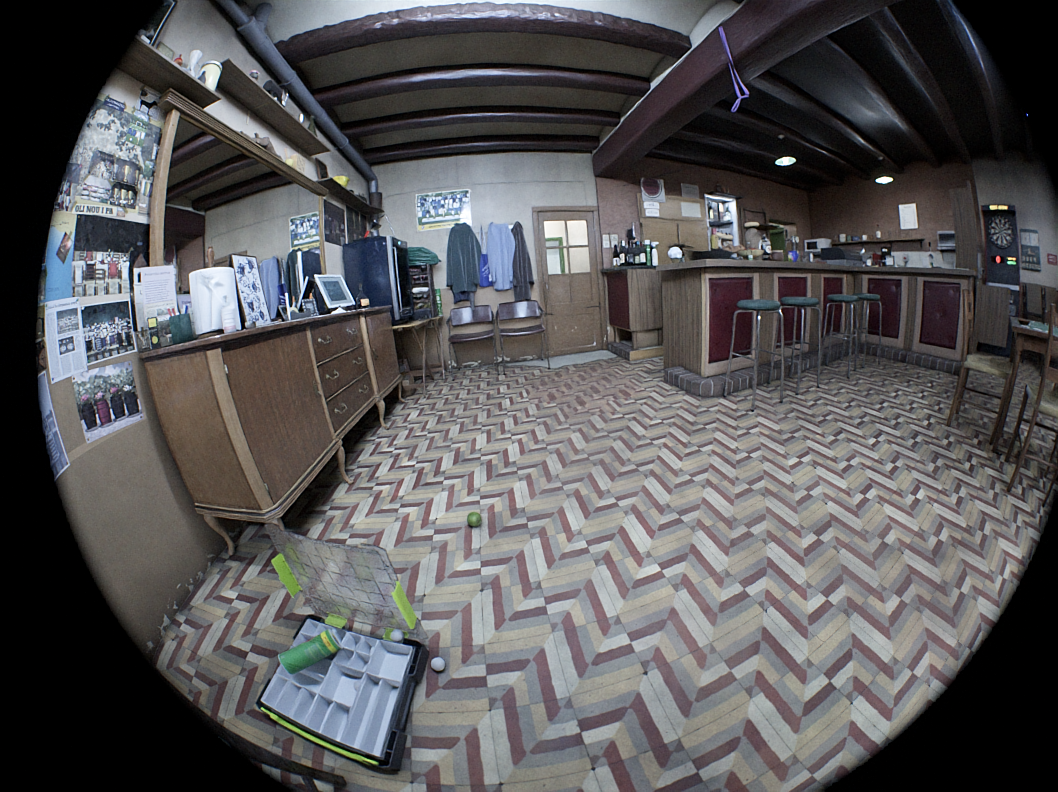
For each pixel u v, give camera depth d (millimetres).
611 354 3834
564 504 1195
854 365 2130
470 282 3417
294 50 952
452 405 2462
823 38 990
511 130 3055
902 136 1857
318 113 1547
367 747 199
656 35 1431
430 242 3377
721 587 672
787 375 2323
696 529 943
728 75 1413
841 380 2001
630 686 432
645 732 305
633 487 1260
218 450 608
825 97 1797
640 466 1418
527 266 3520
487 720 353
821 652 345
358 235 2765
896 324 2195
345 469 1451
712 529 924
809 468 1104
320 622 500
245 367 715
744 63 1250
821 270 2503
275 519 704
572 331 3978
